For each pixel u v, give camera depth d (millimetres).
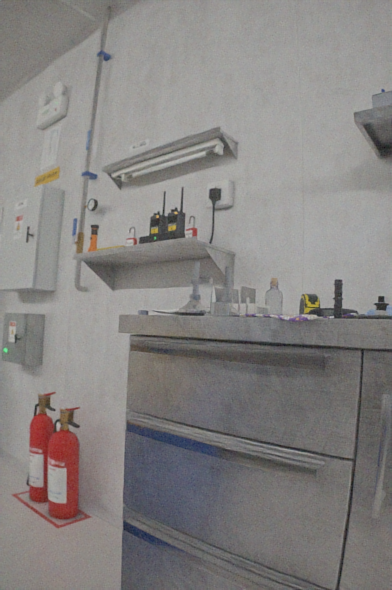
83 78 2003
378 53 1003
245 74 1311
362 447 530
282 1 1224
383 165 992
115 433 1590
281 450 612
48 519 1503
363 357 559
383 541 491
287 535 587
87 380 1733
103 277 1619
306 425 589
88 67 1985
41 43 2132
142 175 1610
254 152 1266
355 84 1049
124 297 1615
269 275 1200
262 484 627
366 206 1019
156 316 785
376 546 496
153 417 799
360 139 1037
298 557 570
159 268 1502
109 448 1608
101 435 1647
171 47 1573
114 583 1115
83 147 1919
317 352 584
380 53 999
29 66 2362
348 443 544
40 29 2004
